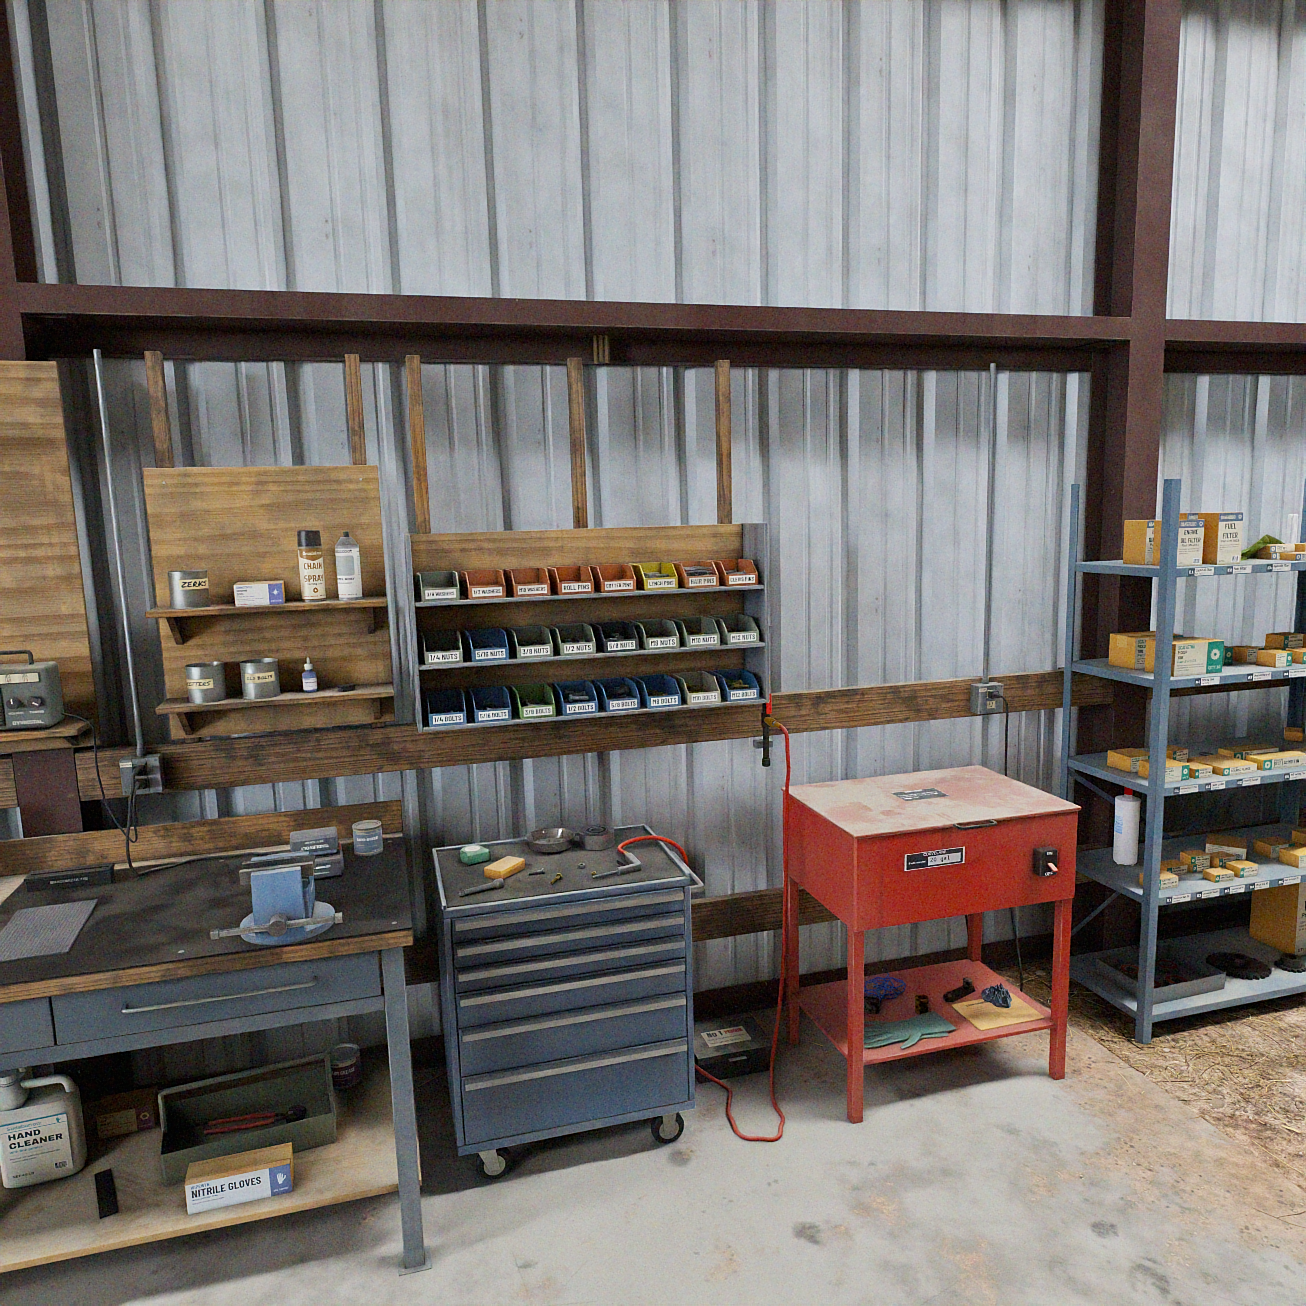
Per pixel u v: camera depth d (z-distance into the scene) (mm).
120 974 2090
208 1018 2188
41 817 2714
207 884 2555
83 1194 2417
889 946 3779
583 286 3132
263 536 2753
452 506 3097
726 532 3129
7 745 2650
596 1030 2688
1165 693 3127
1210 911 4196
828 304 3352
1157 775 3164
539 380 3116
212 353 2844
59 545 2617
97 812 2926
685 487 3331
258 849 2833
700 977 3598
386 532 3057
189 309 2640
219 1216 2327
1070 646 3518
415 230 2953
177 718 2758
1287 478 3993
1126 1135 2834
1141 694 3695
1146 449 3547
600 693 2980
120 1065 3046
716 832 3508
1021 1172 2690
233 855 2756
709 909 3321
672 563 3035
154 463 2847
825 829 2957
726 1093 3093
